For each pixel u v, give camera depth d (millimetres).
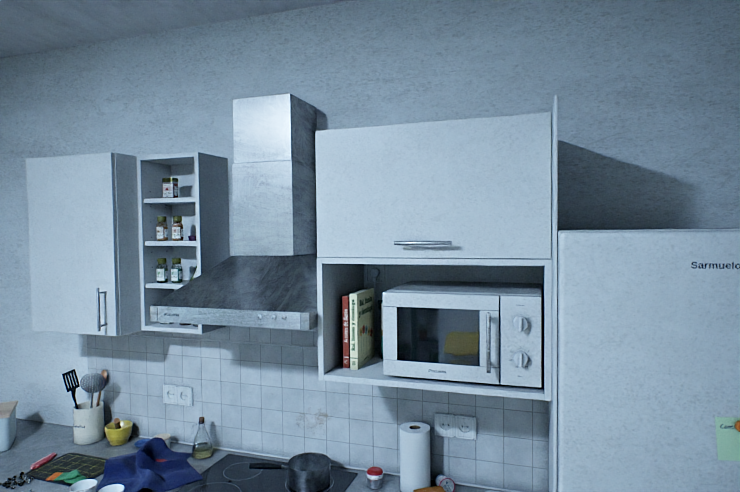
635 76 1676
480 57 1831
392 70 1936
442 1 1867
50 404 2562
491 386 1474
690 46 1623
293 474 1849
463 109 1857
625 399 1102
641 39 1666
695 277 1051
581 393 1130
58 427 2503
